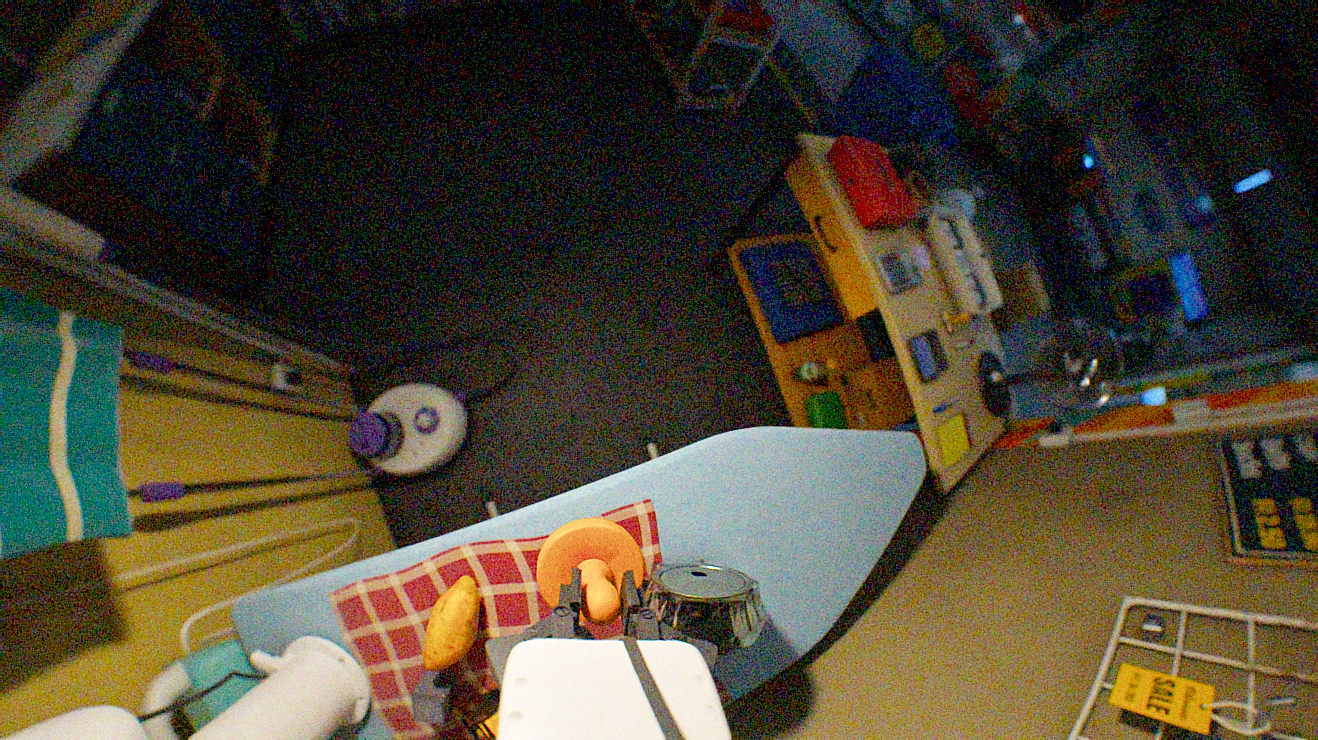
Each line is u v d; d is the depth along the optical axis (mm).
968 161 3055
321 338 545
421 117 1150
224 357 379
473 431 1081
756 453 443
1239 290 1344
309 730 135
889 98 1206
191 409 283
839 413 1231
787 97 1986
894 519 508
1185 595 157
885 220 716
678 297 1419
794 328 1239
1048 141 2602
